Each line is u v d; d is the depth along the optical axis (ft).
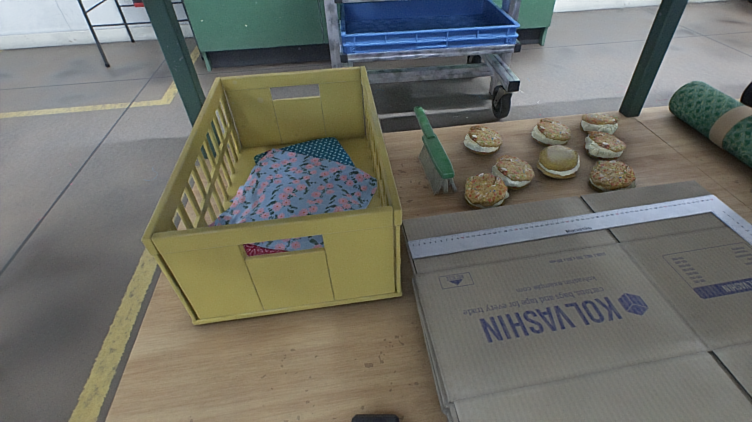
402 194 2.819
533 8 6.586
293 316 2.072
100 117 5.368
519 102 5.463
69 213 3.869
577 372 1.675
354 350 1.920
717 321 1.843
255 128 3.108
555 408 1.566
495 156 3.160
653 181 2.876
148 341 1.978
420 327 2.008
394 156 3.188
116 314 2.977
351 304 2.121
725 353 1.726
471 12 5.380
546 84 5.884
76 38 7.568
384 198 2.265
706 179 2.882
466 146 3.207
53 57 7.148
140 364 1.887
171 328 2.032
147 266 3.331
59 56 7.181
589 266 2.108
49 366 2.673
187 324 2.048
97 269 3.317
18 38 7.423
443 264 2.139
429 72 5.162
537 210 2.452
